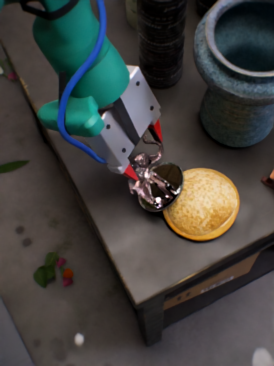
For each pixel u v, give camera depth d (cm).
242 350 167.9
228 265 123.5
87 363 166.9
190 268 86.5
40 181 186.5
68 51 65.1
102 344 168.7
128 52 99.6
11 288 174.6
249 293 173.6
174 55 89.2
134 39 100.5
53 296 173.7
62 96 67.0
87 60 65.5
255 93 74.4
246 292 173.7
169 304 152.6
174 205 86.5
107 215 89.5
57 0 59.7
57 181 186.4
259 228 88.6
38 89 97.2
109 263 177.0
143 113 77.7
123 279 86.1
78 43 64.8
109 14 102.4
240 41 84.3
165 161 92.6
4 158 189.3
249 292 173.7
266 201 90.1
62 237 180.0
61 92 68.3
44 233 180.4
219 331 169.8
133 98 75.6
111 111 72.9
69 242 179.4
